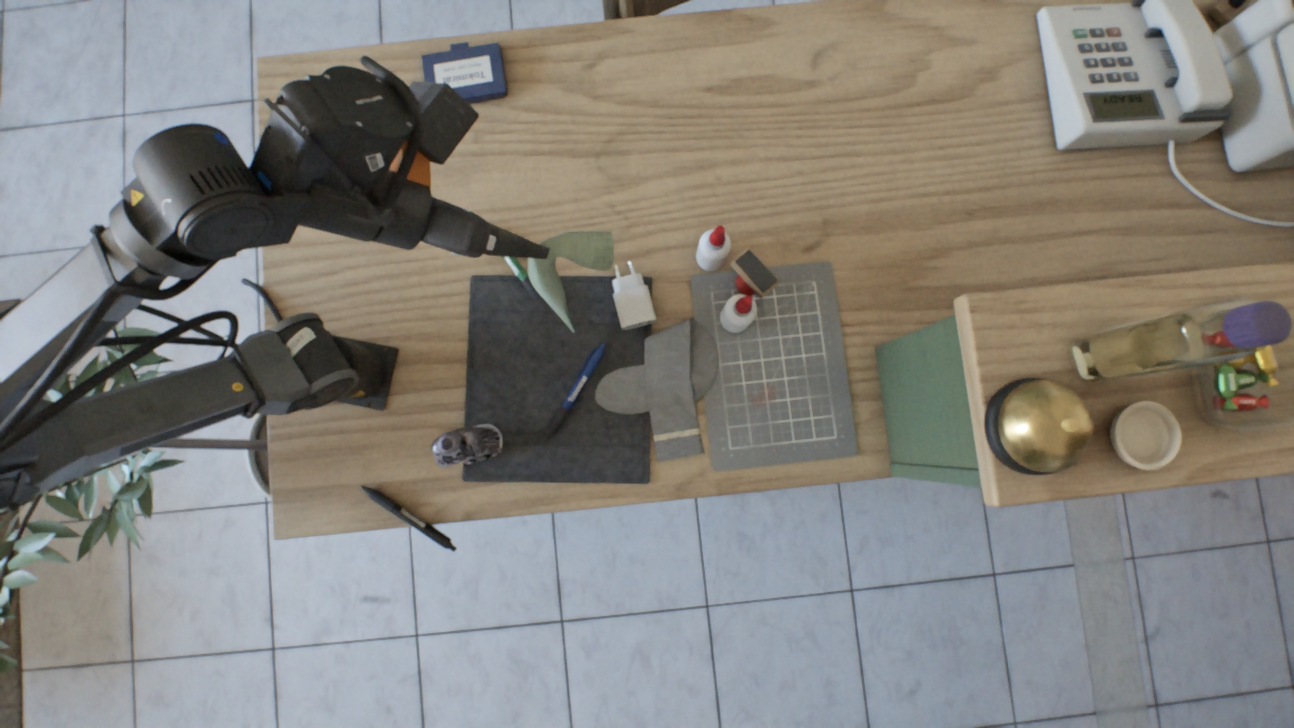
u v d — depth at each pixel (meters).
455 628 1.503
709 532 1.525
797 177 0.838
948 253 0.827
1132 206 0.833
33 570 1.519
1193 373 0.559
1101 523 1.524
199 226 0.369
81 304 0.388
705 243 0.766
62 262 1.600
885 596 1.508
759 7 0.864
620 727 1.479
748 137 0.844
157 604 1.510
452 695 1.487
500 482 0.798
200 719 1.482
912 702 1.483
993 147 0.842
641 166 0.840
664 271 0.825
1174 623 1.499
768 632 1.500
